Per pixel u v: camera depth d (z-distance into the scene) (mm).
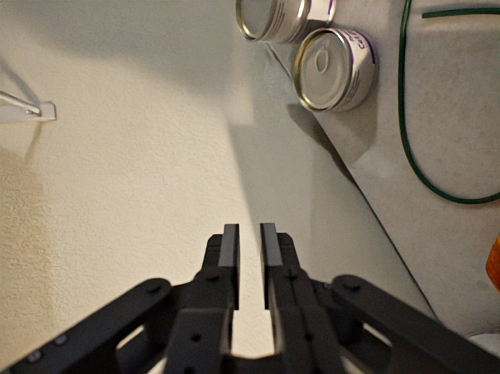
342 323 90
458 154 227
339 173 368
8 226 240
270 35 316
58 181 271
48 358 69
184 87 378
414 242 277
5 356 196
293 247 123
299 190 338
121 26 412
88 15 407
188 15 468
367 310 81
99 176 284
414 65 246
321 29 282
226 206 303
